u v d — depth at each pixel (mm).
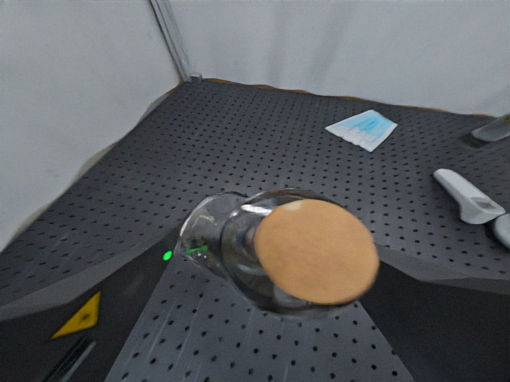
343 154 415
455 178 348
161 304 257
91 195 356
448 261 289
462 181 342
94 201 348
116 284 58
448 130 460
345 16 365
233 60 518
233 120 482
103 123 394
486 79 414
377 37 392
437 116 491
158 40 455
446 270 51
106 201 348
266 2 384
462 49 371
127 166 396
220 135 450
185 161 404
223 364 223
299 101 530
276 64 502
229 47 486
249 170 390
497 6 305
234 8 399
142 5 386
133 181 374
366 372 220
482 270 282
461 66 403
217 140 440
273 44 460
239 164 399
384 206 342
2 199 287
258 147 427
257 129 462
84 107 348
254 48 474
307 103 524
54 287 50
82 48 319
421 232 315
